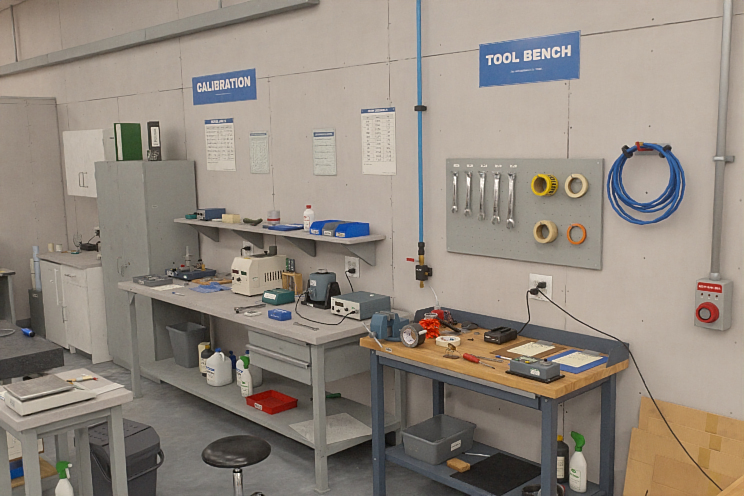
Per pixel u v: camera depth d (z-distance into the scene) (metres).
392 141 4.478
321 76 4.890
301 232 4.859
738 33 3.000
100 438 3.956
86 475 3.643
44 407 3.061
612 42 3.392
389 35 4.400
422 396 4.548
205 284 5.528
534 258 3.809
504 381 3.276
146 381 6.220
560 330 3.742
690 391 3.314
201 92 5.982
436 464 3.886
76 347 6.950
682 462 3.298
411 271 4.493
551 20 3.605
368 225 4.630
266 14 5.182
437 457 3.878
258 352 4.434
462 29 4.003
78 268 6.698
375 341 3.881
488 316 4.068
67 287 6.941
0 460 3.365
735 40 3.011
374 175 4.632
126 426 4.121
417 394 4.578
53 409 3.095
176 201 6.083
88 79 7.499
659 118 3.273
